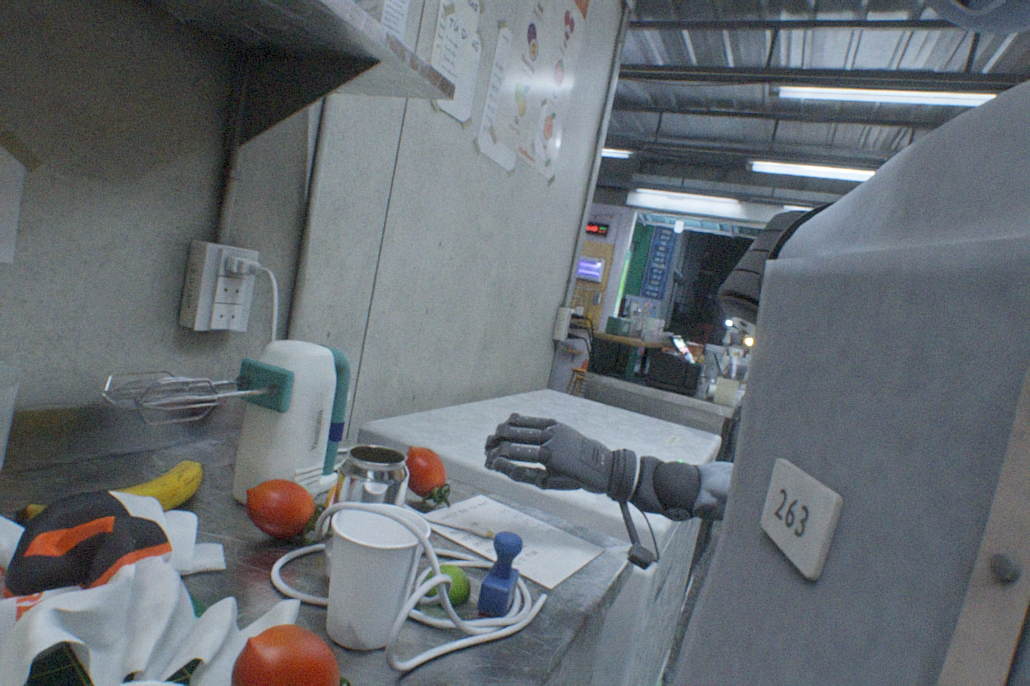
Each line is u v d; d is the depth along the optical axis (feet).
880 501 0.771
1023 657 0.568
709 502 2.199
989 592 0.600
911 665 0.673
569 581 2.094
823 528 0.850
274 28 2.199
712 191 20.996
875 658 0.718
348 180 3.382
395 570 1.468
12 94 1.921
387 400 4.206
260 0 1.968
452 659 1.530
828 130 16.097
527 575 2.056
